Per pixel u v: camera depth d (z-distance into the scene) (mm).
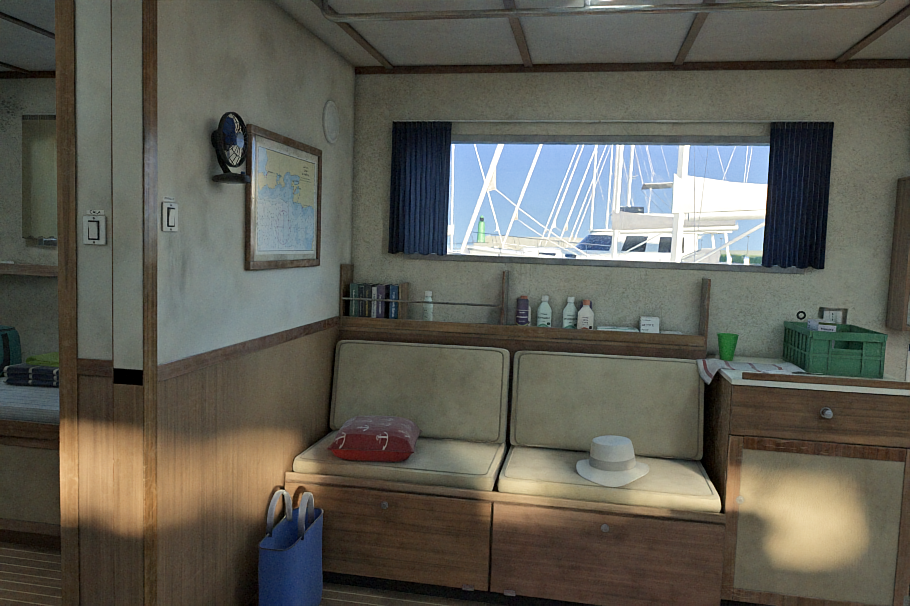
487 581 2469
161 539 1838
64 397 1857
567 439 2811
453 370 2926
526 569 2439
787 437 2391
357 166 3187
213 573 2115
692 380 2758
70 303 1833
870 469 2354
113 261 1718
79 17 1776
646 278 2987
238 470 2241
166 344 1819
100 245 1811
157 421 1796
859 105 2788
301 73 2578
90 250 1817
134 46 1667
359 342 3016
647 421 2765
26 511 2829
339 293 3092
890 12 2232
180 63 1821
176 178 1828
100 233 1802
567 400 2832
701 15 2284
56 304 3527
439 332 3017
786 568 2427
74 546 1884
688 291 2959
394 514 2514
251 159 2187
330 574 2638
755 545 2440
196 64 1895
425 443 2875
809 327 2651
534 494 2453
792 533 2415
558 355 2862
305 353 2742
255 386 2331
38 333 3559
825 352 2538
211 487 2079
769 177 2843
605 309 3028
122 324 1725
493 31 2568
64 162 1807
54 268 3321
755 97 2857
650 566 2359
